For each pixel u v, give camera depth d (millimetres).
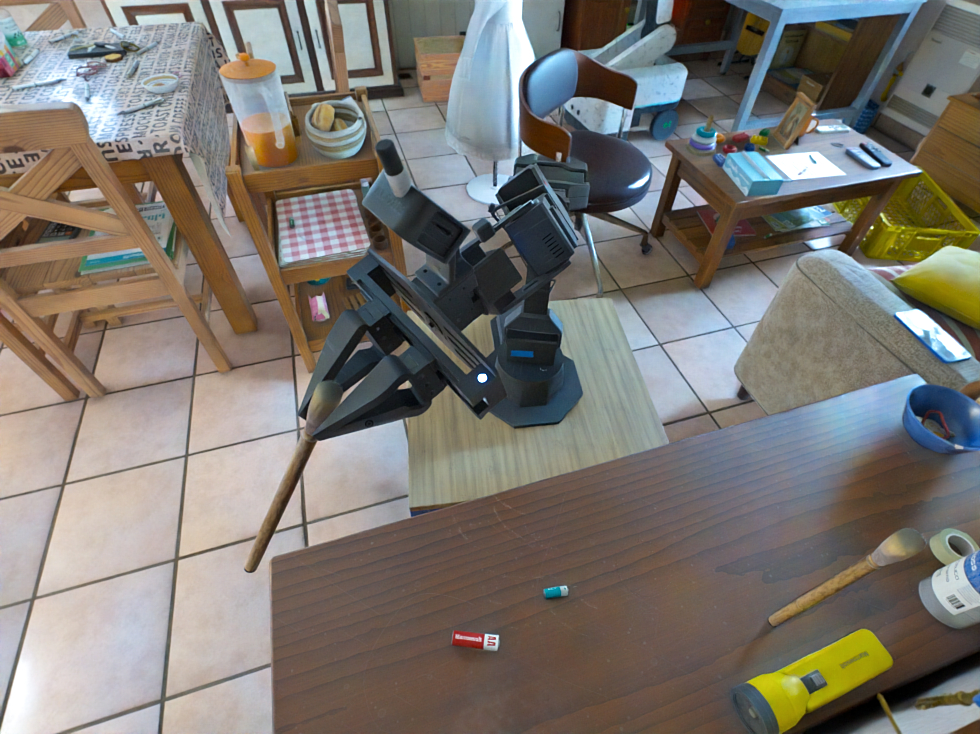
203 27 1896
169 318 1954
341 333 338
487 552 594
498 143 2177
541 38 3487
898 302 1214
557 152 1620
